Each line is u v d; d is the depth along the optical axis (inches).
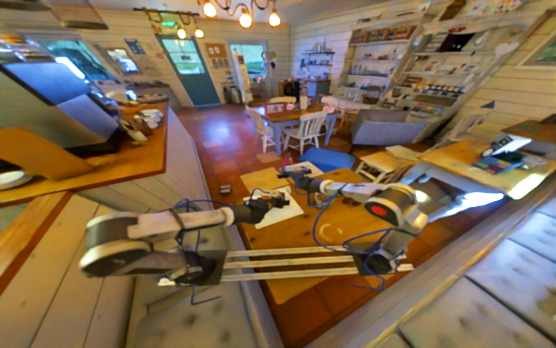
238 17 137.93
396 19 87.28
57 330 17.03
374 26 98.20
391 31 95.28
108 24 122.30
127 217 9.51
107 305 22.52
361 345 23.07
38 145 23.55
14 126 25.03
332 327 33.55
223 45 159.16
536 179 35.30
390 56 104.67
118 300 24.19
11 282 15.85
